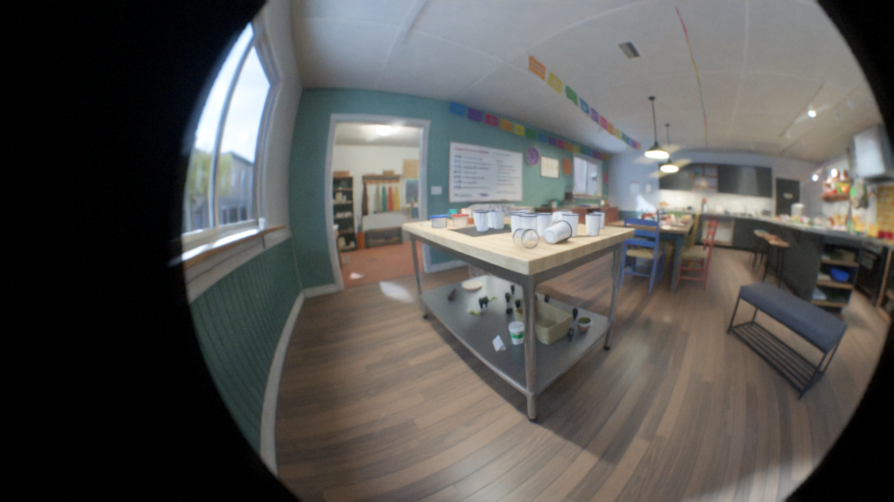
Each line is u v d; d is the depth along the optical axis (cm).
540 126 423.3
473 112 310.6
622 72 199.5
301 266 147.8
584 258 91.2
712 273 268.7
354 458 32.1
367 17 71.7
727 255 364.8
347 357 94.7
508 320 134.4
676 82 193.8
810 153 206.3
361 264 301.8
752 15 46.6
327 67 103.2
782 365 62.1
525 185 419.3
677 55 141.9
